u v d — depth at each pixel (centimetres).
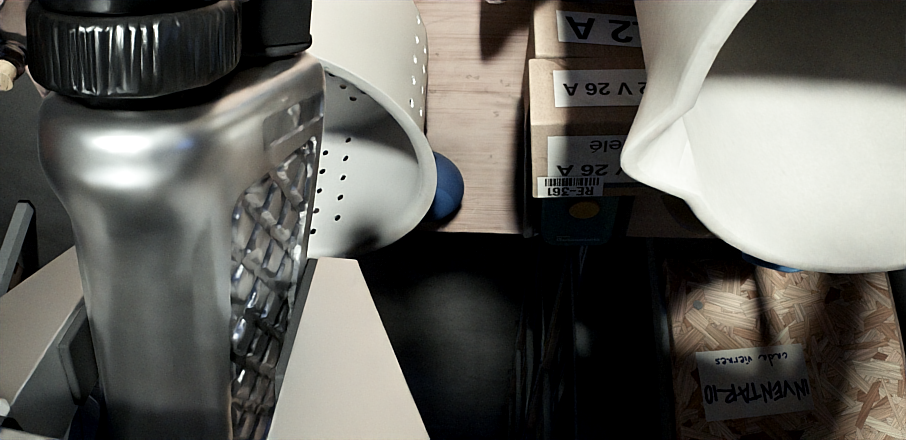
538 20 39.4
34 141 204.1
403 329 300.9
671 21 14.9
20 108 190.8
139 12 7.7
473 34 43.2
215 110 9.1
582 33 38.8
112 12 7.6
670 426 56.7
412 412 10.3
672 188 17.3
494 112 49.1
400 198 43.5
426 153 36.9
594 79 37.0
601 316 117.1
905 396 54.4
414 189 41.1
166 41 7.9
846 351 57.2
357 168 48.6
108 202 8.7
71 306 11.5
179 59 8.1
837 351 57.2
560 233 54.6
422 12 41.9
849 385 55.5
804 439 53.5
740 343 58.3
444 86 47.2
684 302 60.6
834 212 21.0
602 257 122.5
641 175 17.0
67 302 11.5
